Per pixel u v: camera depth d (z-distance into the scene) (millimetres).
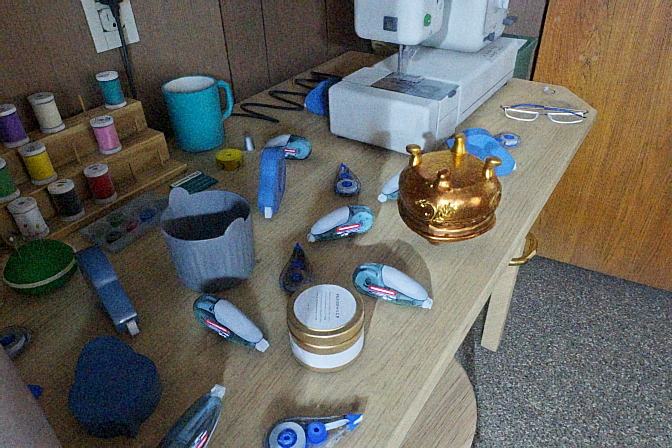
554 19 1254
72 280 513
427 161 513
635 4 1156
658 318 1415
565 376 1262
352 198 629
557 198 1506
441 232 492
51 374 414
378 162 706
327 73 1036
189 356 426
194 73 817
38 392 395
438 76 751
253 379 404
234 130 811
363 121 720
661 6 1135
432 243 515
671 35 1154
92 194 626
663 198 1355
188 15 772
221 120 752
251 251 501
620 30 1198
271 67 969
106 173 602
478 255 528
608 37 1218
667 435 1123
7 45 577
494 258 523
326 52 1104
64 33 626
